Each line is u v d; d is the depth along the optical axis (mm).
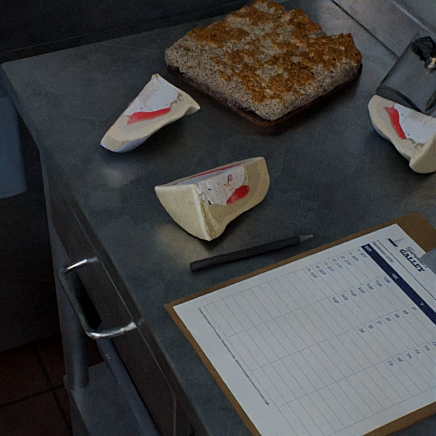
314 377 874
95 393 1665
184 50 1247
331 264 988
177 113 1141
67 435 1887
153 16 1528
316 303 945
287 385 867
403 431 838
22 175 1607
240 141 1156
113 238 1019
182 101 1151
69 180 1092
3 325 1804
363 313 937
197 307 938
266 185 1067
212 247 1012
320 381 871
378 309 941
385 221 1050
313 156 1136
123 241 1016
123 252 1003
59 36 1475
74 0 1448
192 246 1012
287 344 904
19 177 1607
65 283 1086
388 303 948
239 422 841
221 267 989
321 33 1301
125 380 1459
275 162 1126
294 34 1282
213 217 1010
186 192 1005
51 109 1198
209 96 1228
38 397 1956
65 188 1105
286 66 1219
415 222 1044
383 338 912
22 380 1988
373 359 892
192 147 1144
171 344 908
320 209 1063
